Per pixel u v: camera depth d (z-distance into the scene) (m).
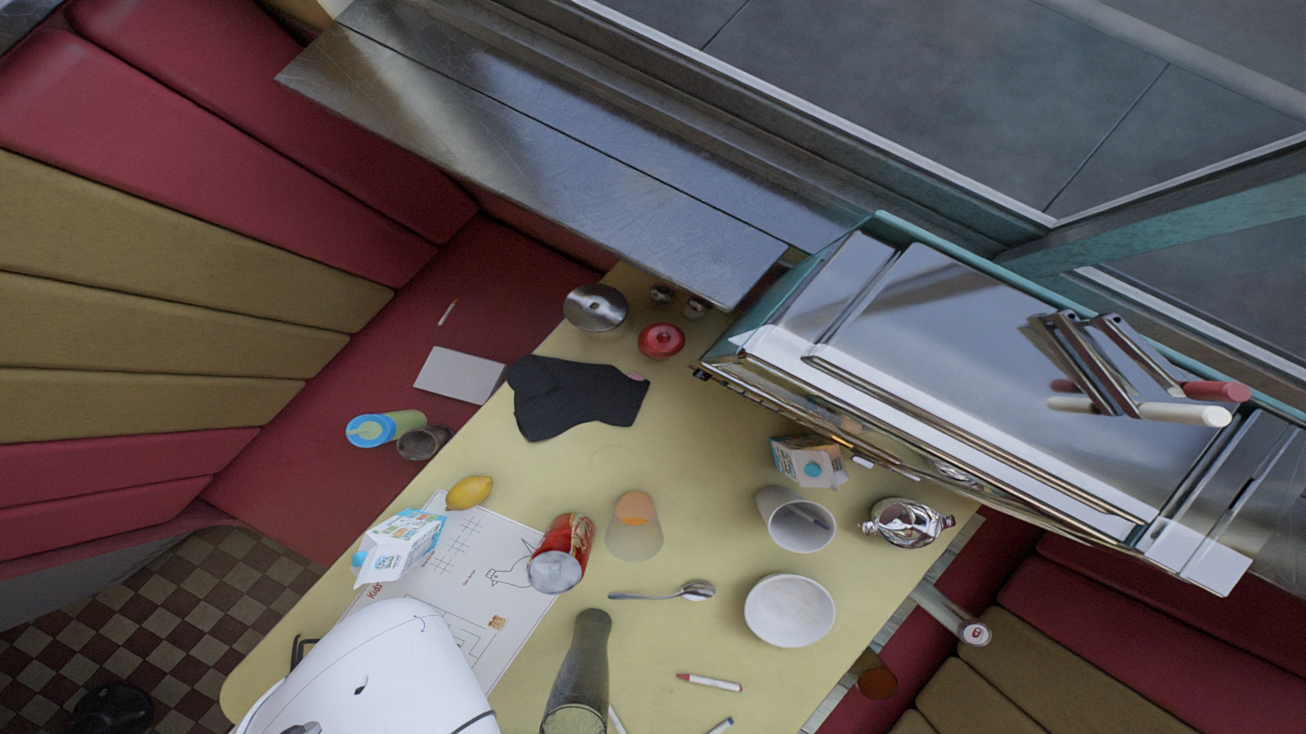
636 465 0.539
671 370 0.551
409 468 0.821
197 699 1.205
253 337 0.617
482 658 0.516
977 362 0.207
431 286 0.858
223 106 0.417
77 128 0.354
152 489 0.668
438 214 0.729
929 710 0.690
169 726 1.198
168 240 0.456
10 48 0.295
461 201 0.749
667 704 0.511
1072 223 0.278
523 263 0.862
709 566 0.527
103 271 0.432
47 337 0.434
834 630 0.519
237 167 0.459
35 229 0.375
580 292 0.420
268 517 0.812
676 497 0.535
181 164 0.421
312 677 0.301
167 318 0.510
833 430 0.393
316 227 0.575
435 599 0.523
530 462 0.539
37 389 0.458
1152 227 0.223
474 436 0.543
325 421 0.830
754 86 0.300
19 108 0.325
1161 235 0.225
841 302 0.223
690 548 0.529
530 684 0.513
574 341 0.555
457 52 0.357
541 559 0.419
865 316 0.210
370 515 0.812
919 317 0.210
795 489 0.536
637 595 0.515
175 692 1.207
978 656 0.691
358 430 0.677
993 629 0.702
